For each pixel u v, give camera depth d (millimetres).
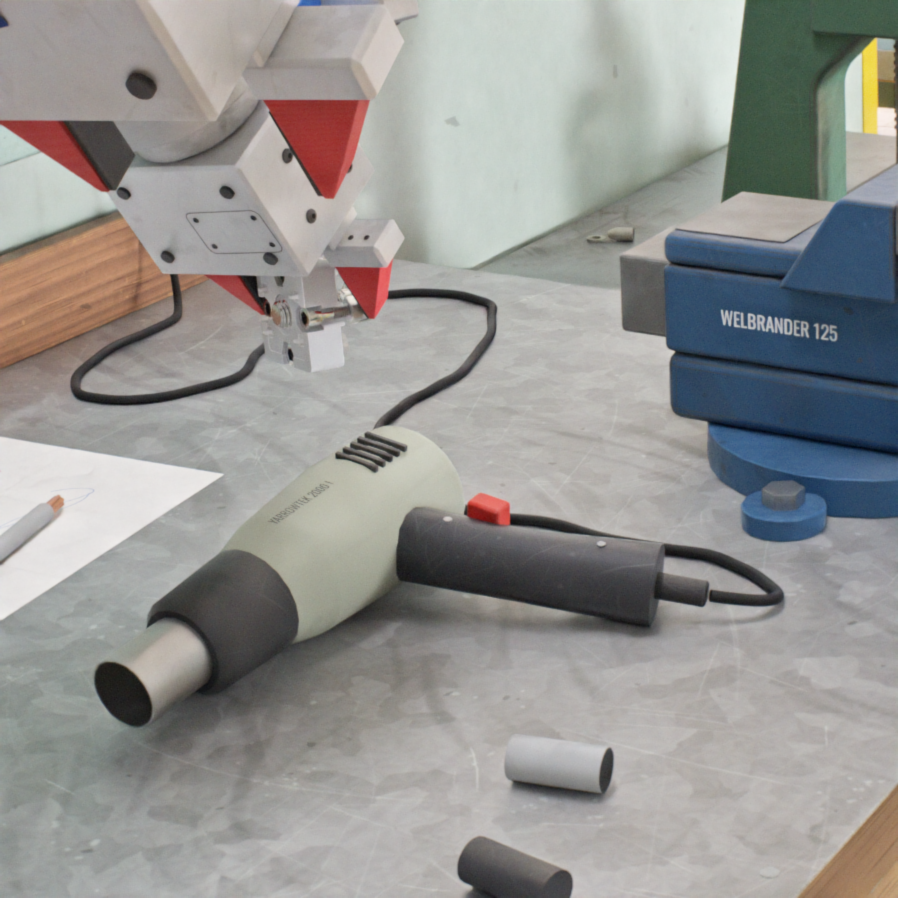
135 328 1473
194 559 1102
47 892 806
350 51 423
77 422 1304
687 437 1221
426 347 1398
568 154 2018
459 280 1532
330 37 428
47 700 961
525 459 1205
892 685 924
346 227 864
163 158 830
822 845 805
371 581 1002
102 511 1169
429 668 972
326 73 426
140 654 915
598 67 2044
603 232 1977
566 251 1927
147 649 918
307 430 1269
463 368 1339
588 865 806
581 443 1223
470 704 937
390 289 1522
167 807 866
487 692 947
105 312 1481
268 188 823
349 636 1008
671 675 950
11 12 408
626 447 1212
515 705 933
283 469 1213
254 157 816
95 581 1083
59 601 1062
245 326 1463
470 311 1463
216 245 854
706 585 987
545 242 1958
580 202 2047
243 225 835
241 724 931
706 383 1168
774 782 854
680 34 2169
